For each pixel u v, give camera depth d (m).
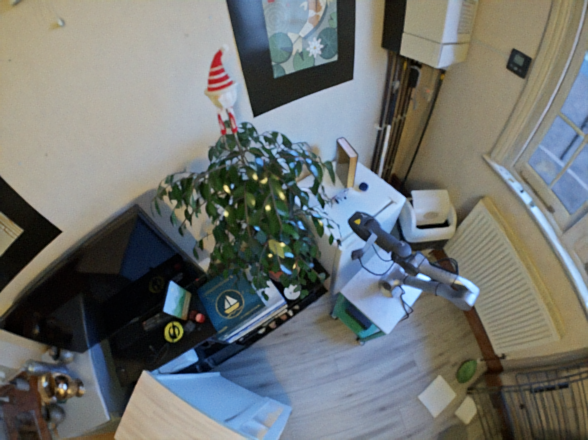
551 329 0.602
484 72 0.820
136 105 0.572
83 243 0.538
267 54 0.714
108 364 0.869
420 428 1.027
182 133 0.742
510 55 0.610
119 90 0.506
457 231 1.331
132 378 0.770
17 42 0.200
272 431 0.722
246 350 1.526
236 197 0.667
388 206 1.150
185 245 1.124
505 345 0.932
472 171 1.175
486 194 1.103
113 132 0.574
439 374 1.234
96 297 0.664
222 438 0.560
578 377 0.373
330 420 1.175
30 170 0.426
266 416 0.995
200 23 0.514
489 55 0.738
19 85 0.275
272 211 0.591
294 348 1.511
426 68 1.237
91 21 0.321
